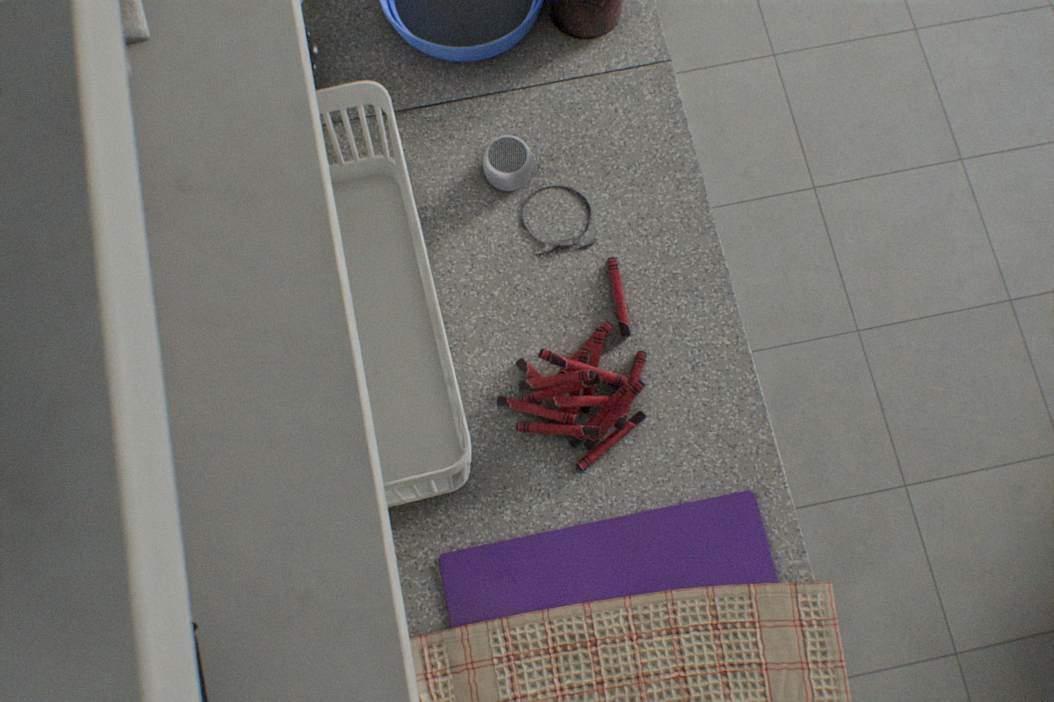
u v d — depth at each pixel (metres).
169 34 0.508
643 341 1.029
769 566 0.968
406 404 1.008
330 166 1.045
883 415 1.929
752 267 2.007
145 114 0.496
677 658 0.943
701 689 0.935
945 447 1.913
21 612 0.143
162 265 0.476
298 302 0.471
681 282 1.046
